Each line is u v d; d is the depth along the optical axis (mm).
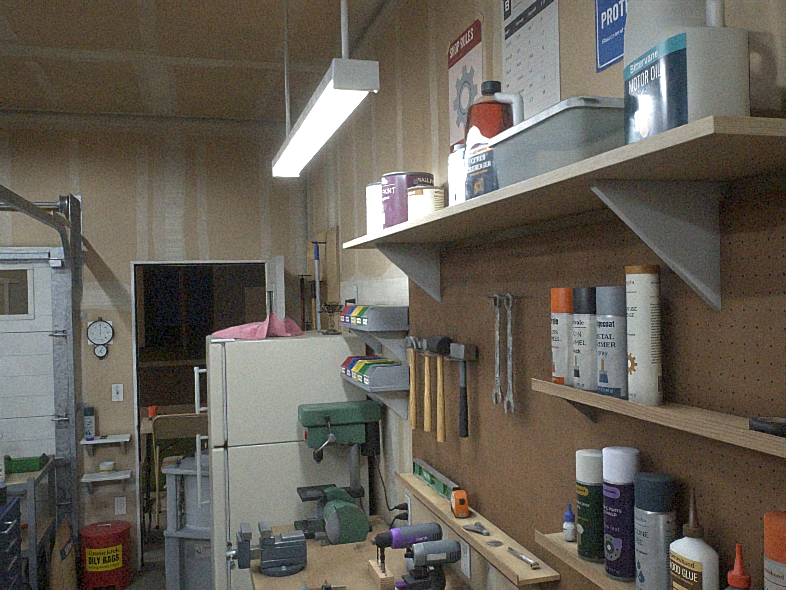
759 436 903
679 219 1092
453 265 2233
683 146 824
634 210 1070
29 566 3857
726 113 917
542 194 1215
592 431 1479
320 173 4531
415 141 2643
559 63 1614
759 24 1053
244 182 4957
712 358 1134
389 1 2929
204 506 4051
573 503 1561
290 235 5044
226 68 3818
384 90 3035
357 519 2698
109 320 4716
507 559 1722
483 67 2027
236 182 4942
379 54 3098
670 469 1240
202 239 4879
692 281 1098
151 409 6429
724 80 917
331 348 3256
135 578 4646
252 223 4972
